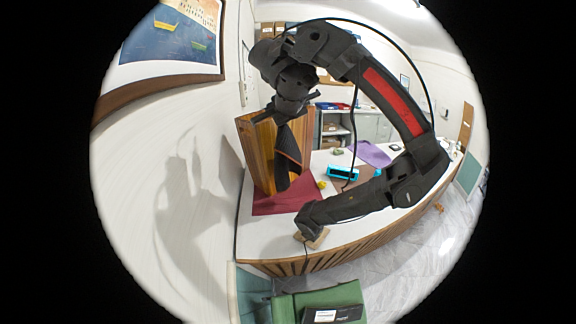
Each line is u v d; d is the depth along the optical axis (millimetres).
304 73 169
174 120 190
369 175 624
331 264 650
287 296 304
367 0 609
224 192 427
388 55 1798
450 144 633
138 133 94
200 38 202
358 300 292
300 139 557
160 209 123
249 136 429
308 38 116
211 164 360
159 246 84
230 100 586
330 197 295
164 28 58
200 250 189
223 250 291
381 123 2137
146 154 113
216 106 417
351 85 2174
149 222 87
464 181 726
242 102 808
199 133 299
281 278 803
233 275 245
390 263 691
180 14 69
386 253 817
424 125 99
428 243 611
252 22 1141
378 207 187
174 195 171
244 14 640
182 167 214
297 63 170
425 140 101
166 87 132
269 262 313
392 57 1814
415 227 921
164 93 145
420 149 114
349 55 107
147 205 96
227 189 461
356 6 932
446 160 79
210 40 263
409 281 348
